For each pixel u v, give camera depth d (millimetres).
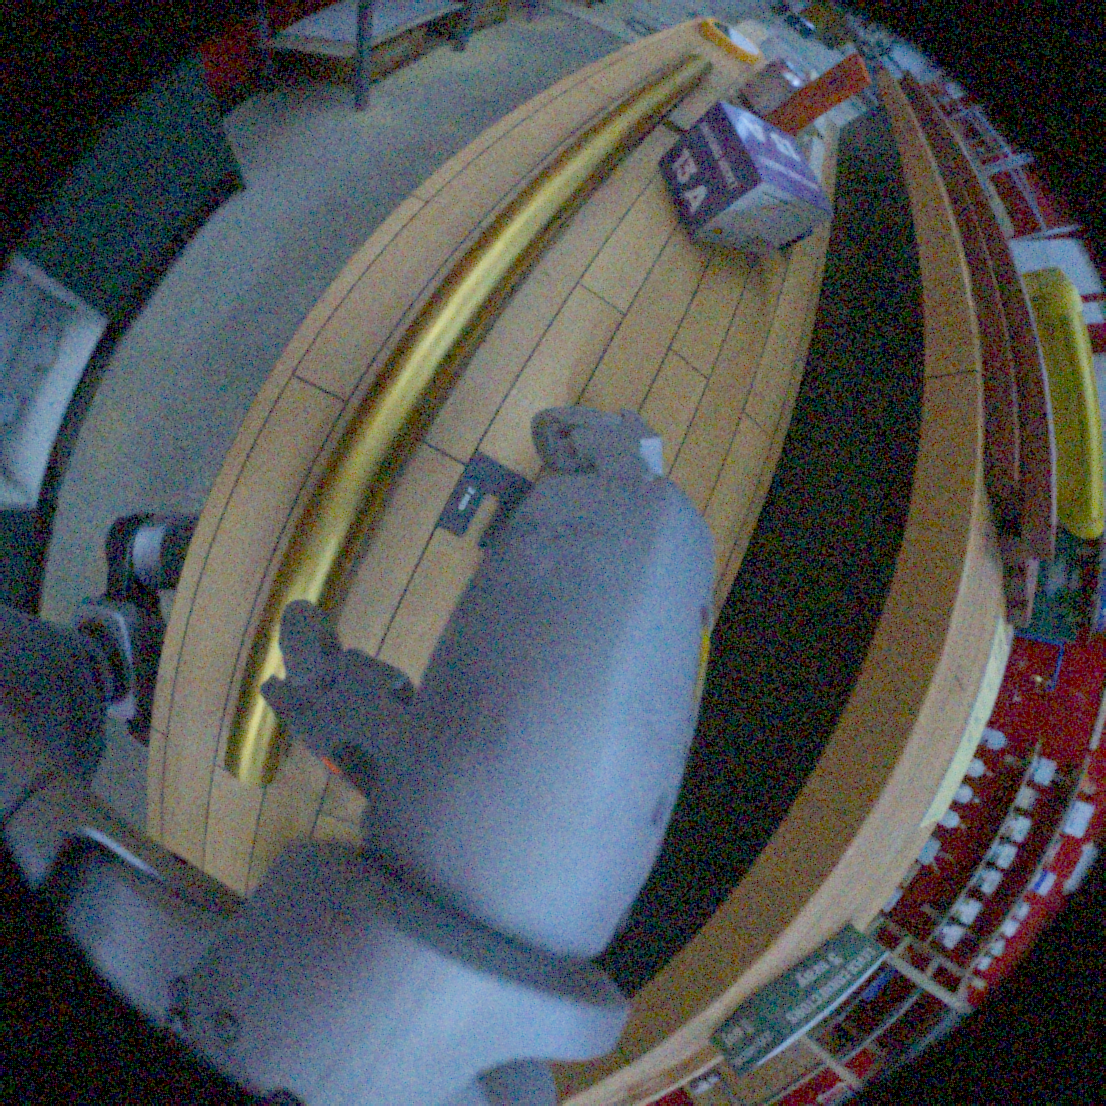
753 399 313
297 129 742
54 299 421
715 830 219
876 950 115
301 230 853
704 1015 101
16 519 438
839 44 2061
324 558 188
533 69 975
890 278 250
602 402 268
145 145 269
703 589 66
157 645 316
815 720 202
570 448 113
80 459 674
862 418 255
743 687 265
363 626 231
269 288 856
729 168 204
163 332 743
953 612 116
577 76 227
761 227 253
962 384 133
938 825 1139
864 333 272
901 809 125
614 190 254
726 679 282
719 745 257
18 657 104
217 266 773
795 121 187
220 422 865
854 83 113
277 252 841
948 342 144
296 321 905
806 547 268
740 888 138
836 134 381
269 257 835
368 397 191
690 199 254
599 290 259
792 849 130
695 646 60
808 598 249
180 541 358
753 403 313
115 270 467
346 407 215
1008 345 110
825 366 311
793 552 277
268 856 211
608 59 232
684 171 243
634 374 274
